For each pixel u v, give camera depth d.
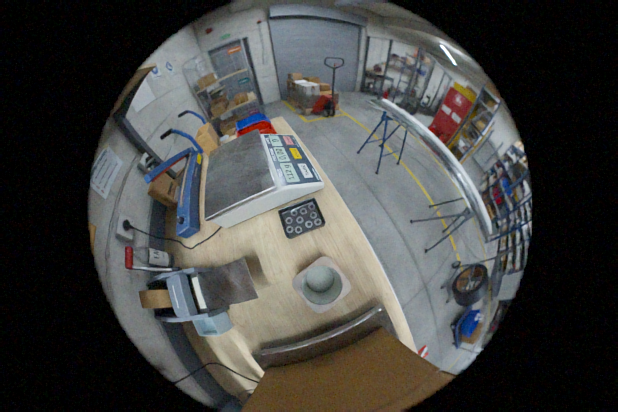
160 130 0.346
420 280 0.956
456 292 0.600
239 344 0.203
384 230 1.220
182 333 0.164
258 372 0.155
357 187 1.437
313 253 0.320
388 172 1.524
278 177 0.313
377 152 1.682
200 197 0.408
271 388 0.067
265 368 0.137
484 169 1.607
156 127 0.300
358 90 3.037
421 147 1.804
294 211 0.364
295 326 0.241
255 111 1.454
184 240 0.336
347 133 1.872
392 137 1.869
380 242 1.173
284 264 0.310
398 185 1.438
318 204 0.374
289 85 2.083
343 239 0.331
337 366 0.114
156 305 0.097
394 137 1.874
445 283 0.864
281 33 0.909
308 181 0.341
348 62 1.982
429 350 0.460
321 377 0.093
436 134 1.572
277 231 0.346
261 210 0.338
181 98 0.510
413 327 0.726
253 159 0.311
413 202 1.334
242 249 0.327
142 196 0.244
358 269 0.297
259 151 0.323
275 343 0.216
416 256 1.073
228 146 0.350
